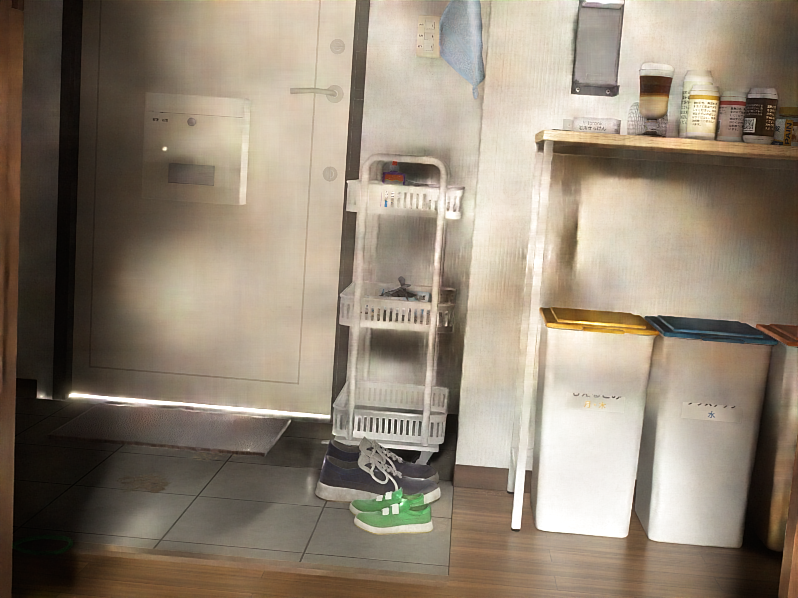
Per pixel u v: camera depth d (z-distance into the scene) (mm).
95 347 3366
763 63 2537
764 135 2311
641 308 2630
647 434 2490
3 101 1048
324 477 2540
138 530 2257
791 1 2515
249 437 3014
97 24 3238
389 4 3117
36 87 3219
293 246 3282
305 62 3209
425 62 3130
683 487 2380
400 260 3209
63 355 3315
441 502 2584
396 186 2731
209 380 3354
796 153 2262
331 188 3251
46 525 2249
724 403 2345
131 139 3275
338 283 3228
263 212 3275
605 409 2368
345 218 3200
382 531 2332
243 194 3233
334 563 2148
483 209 2626
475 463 2708
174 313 3334
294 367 3329
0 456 1104
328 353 3316
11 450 1144
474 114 3140
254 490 2578
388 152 3171
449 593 2037
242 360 3338
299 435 3114
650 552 2336
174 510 2397
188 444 2900
